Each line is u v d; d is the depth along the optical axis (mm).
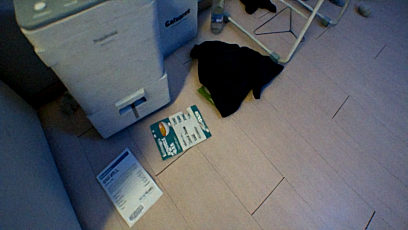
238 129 830
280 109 883
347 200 704
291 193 714
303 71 997
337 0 1300
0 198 377
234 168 754
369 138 830
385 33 1190
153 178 724
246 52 823
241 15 1186
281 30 1140
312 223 665
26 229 393
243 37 1093
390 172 759
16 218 385
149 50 580
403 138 836
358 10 1297
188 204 687
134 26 496
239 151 786
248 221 666
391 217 679
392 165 774
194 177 733
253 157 776
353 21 1232
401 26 1232
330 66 1024
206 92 895
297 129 840
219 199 699
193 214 672
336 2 1308
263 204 694
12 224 369
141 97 682
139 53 566
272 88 936
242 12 1201
